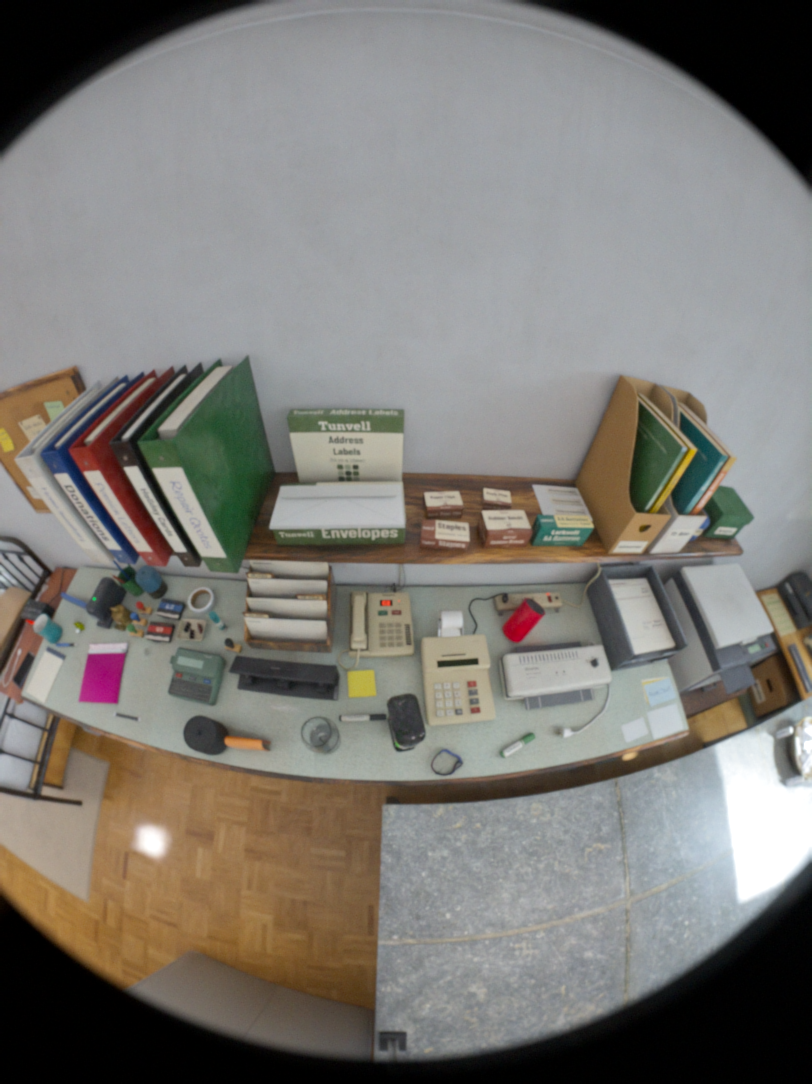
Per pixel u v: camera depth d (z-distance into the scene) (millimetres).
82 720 721
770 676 1179
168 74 169
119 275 418
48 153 193
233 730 789
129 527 504
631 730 769
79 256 367
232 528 565
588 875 472
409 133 302
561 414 665
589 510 714
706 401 593
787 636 1123
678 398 582
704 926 266
